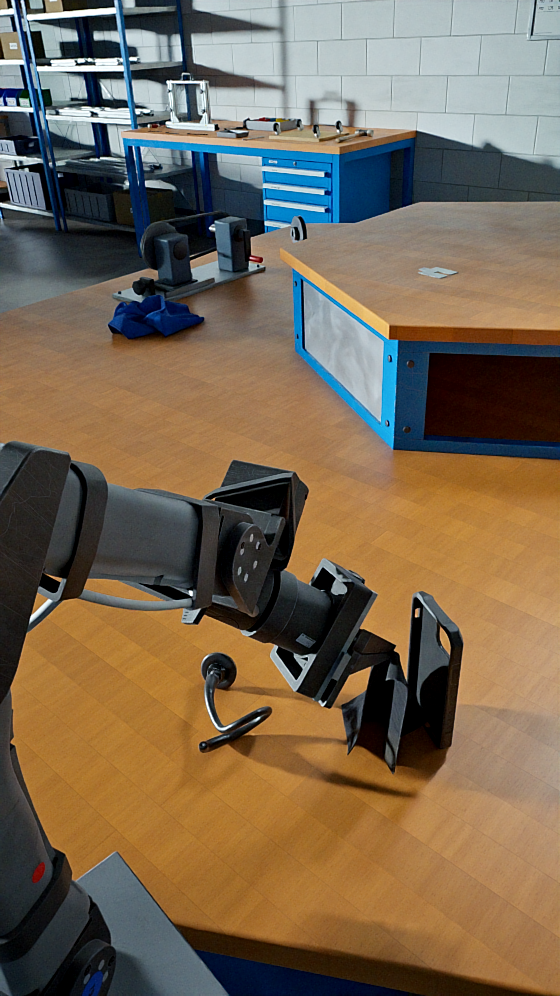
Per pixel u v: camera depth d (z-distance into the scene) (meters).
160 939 0.561
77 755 0.753
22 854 0.362
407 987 0.586
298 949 0.590
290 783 0.715
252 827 0.677
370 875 0.634
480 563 0.989
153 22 5.797
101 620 0.926
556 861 0.637
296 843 0.662
